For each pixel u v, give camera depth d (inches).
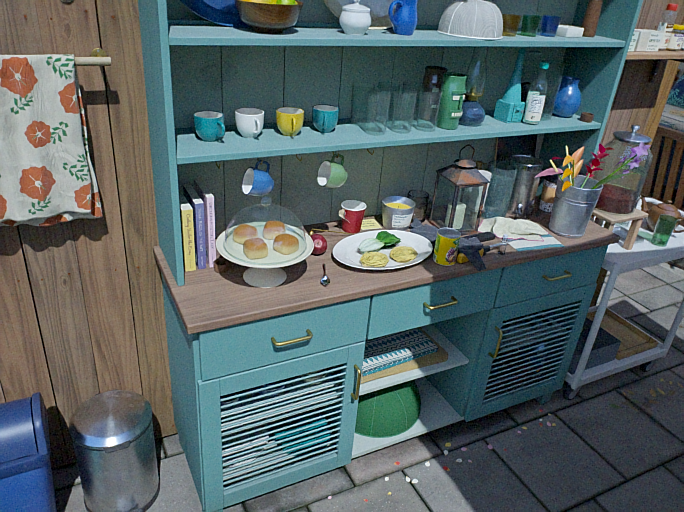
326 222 81.15
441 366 84.16
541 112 78.49
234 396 65.32
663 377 110.38
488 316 81.53
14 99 54.63
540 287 82.56
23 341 69.62
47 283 67.61
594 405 101.77
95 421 69.62
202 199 65.41
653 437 95.88
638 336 112.88
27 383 72.42
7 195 58.06
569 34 76.18
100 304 71.89
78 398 76.77
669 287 142.51
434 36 66.37
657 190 164.54
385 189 83.32
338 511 78.60
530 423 96.55
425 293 71.93
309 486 81.87
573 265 83.78
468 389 87.75
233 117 67.91
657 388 107.15
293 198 76.89
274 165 73.31
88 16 56.99
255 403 74.48
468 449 90.34
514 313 82.59
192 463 74.95
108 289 71.45
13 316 67.63
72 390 75.79
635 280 144.33
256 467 72.51
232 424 67.20
